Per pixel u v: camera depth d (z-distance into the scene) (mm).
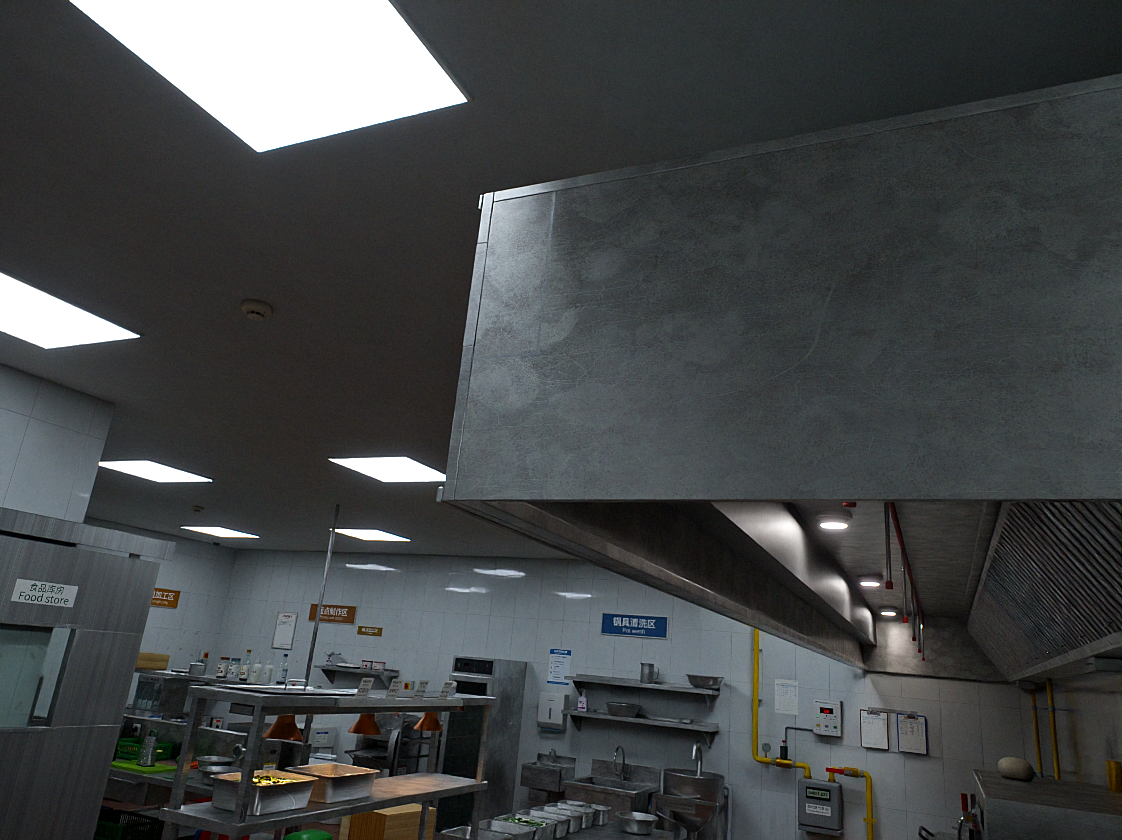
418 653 9067
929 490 897
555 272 1209
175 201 2180
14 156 2041
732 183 1129
